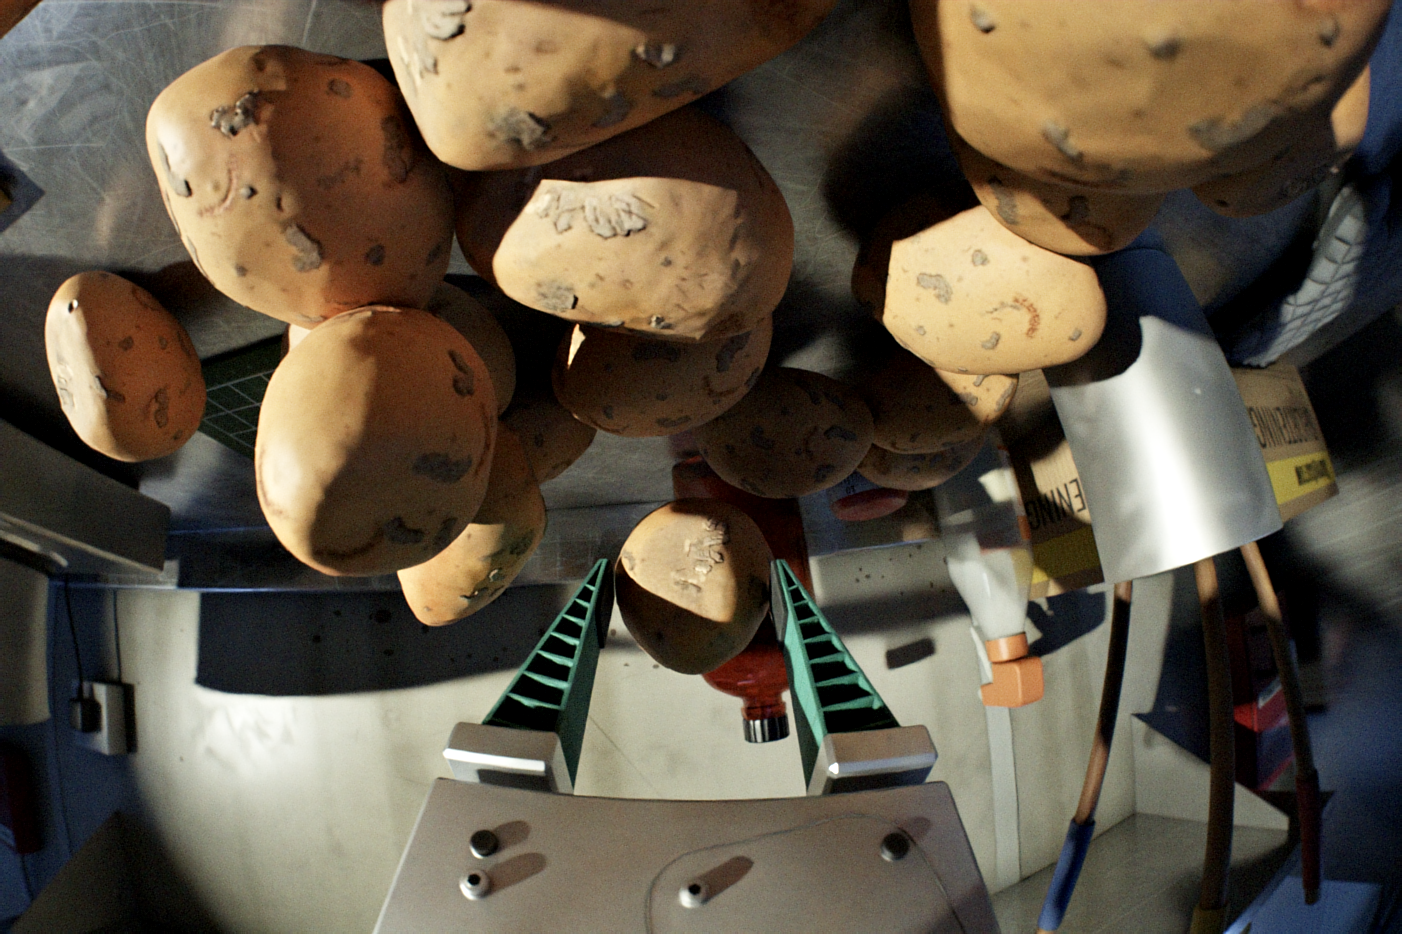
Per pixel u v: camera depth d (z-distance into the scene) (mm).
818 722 124
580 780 426
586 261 114
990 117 55
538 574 465
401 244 104
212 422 239
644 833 93
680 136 104
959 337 148
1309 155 52
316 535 85
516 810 96
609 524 488
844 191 165
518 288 124
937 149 145
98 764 325
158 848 311
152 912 272
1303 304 174
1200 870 256
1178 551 160
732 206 113
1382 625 311
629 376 178
